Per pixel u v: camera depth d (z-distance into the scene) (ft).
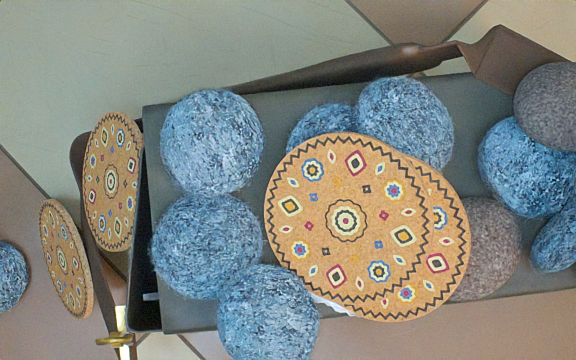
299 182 1.963
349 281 1.968
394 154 1.880
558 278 2.029
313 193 1.956
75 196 2.933
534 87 1.931
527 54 2.078
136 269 2.112
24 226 2.921
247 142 2.002
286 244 2.002
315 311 1.978
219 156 1.973
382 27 2.998
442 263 1.906
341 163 1.922
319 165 1.939
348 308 2.000
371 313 1.983
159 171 2.056
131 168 2.369
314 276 1.994
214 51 2.988
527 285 2.029
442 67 2.983
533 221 2.043
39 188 2.936
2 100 2.969
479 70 2.074
